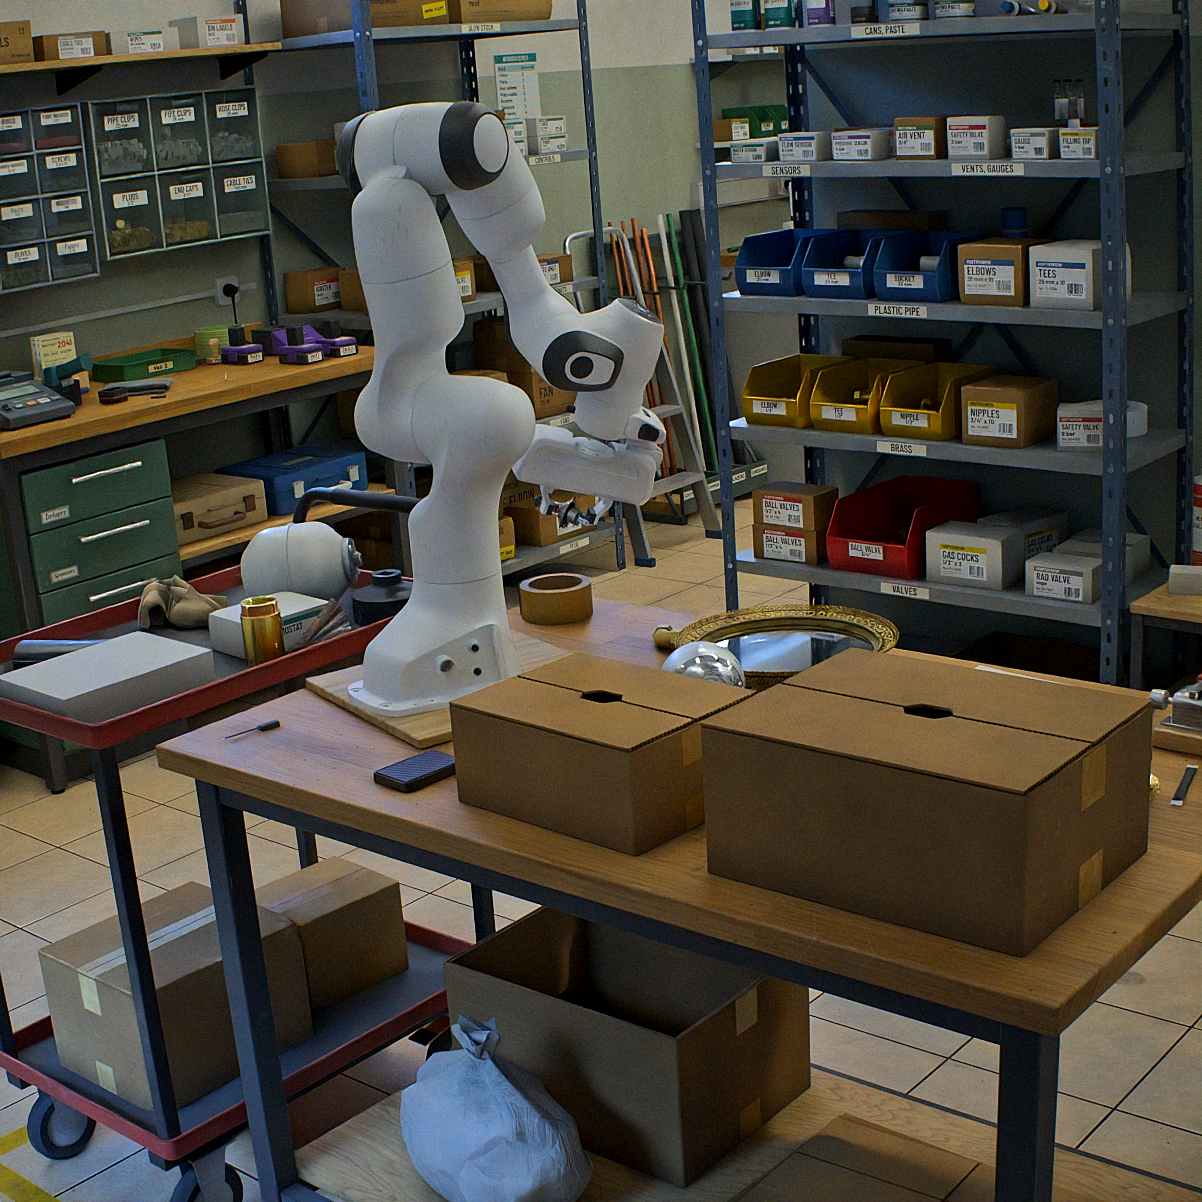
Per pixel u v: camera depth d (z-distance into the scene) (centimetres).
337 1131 252.2
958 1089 285.5
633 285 646.5
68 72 468.2
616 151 645.5
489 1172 223.8
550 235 627.1
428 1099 228.7
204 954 265.3
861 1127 238.3
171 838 411.4
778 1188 226.8
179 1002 259.2
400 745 216.8
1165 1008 302.6
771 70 706.0
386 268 209.5
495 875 193.0
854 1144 234.6
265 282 538.7
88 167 473.2
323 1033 281.2
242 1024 234.6
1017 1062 153.5
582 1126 241.8
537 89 609.9
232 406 464.0
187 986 259.9
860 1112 245.8
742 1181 232.8
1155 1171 258.2
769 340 678.0
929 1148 232.0
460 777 197.1
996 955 154.9
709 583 575.7
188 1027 261.2
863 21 372.3
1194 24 348.0
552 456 252.6
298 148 519.6
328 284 539.4
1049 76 373.2
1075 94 370.5
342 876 297.6
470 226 225.8
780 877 169.7
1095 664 399.5
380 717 222.7
